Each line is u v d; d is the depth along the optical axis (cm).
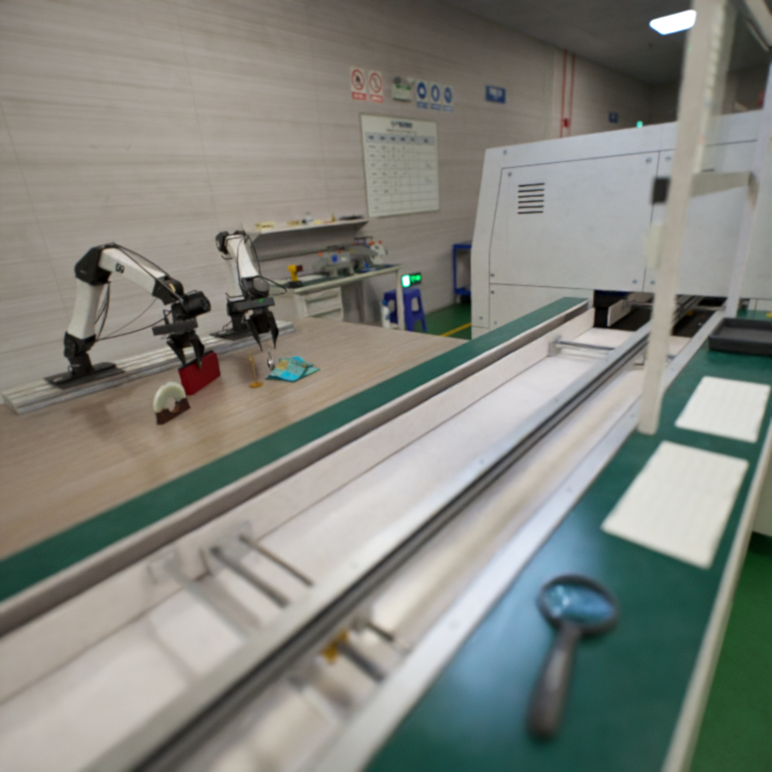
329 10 402.8
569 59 735.9
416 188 526.8
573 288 191.7
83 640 63.0
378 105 463.4
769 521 172.3
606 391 131.0
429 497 71.1
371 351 182.7
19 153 270.0
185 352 186.0
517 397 131.5
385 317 459.2
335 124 429.5
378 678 52.7
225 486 77.9
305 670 58.8
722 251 156.2
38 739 53.3
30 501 100.2
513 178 193.1
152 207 327.8
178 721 42.3
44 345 296.1
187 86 330.0
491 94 599.1
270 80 374.9
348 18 418.6
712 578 52.9
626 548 58.1
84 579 72.7
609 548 58.3
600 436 107.9
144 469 109.5
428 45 499.4
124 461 113.8
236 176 368.9
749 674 135.8
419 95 502.7
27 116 269.6
